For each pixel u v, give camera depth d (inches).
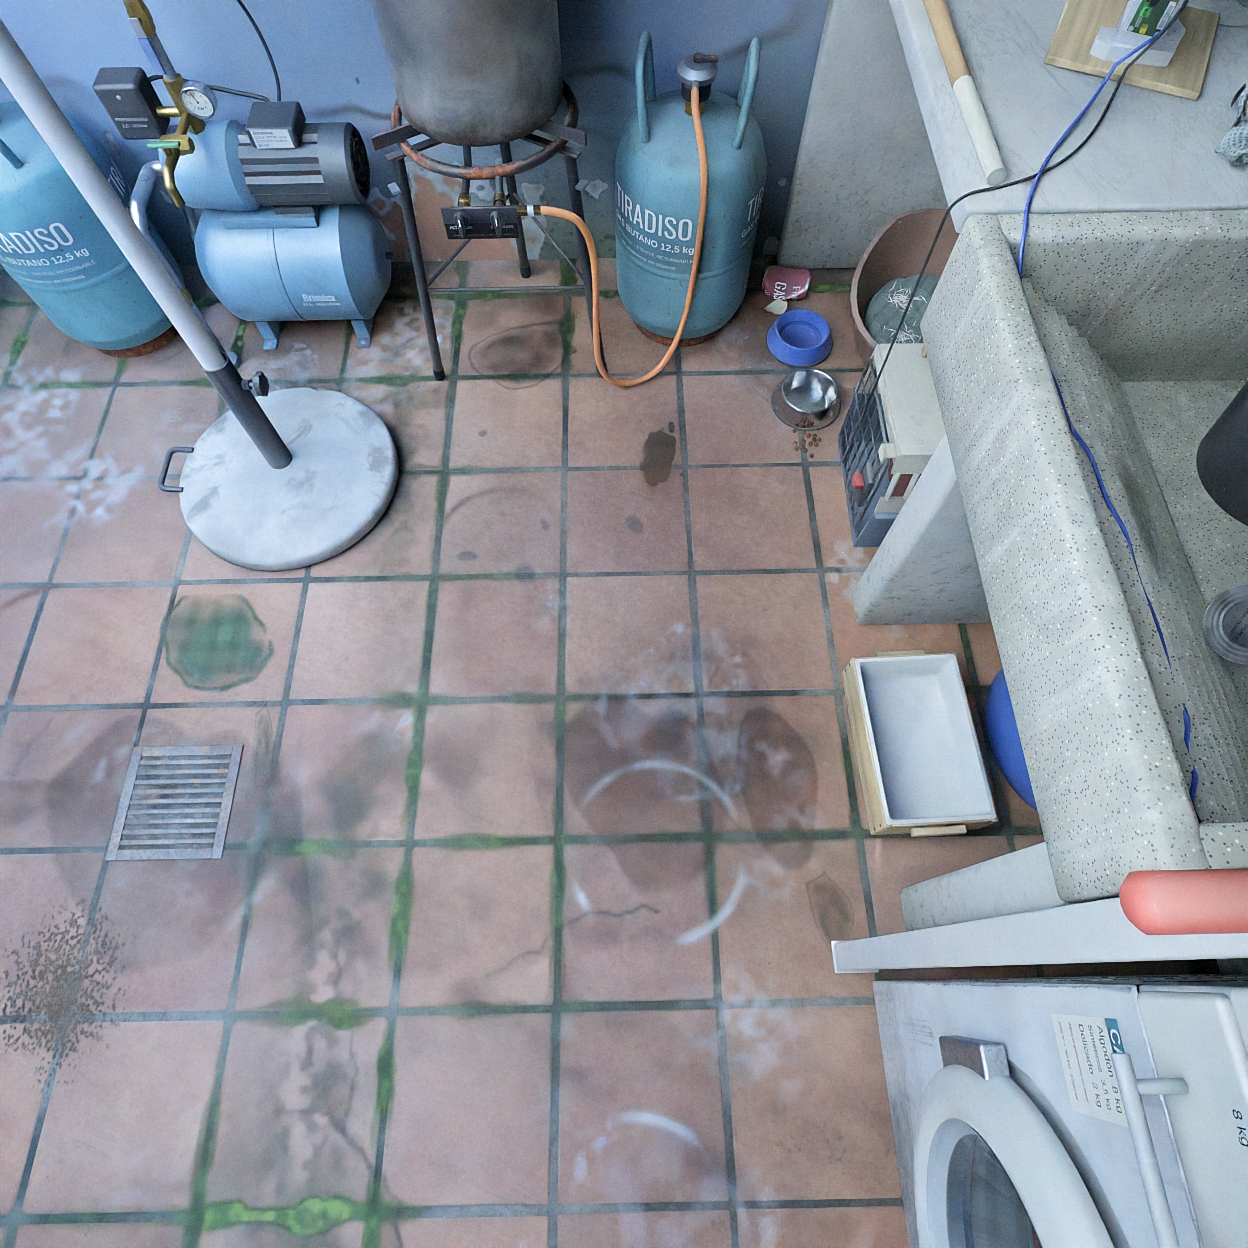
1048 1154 26.39
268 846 52.83
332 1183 44.80
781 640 59.09
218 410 68.95
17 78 35.55
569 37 58.65
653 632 59.46
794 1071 47.01
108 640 59.51
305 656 58.82
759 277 75.42
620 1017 48.32
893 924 50.48
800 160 65.78
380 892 51.52
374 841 53.01
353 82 61.29
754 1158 45.17
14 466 66.52
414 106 48.67
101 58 59.37
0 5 56.05
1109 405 32.98
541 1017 48.35
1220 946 17.25
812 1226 43.79
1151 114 32.95
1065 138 32.32
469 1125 45.96
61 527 63.88
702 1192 44.48
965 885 40.89
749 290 74.62
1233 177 31.22
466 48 44.45
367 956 49.91
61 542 63.31
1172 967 49.28
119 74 54.10
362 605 60.62
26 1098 46.71
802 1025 48.06
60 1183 44.90
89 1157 45.42
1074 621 23.80
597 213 72.17
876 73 59.32
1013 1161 27.16
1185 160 31.68
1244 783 26.11
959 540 47.66
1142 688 22.04
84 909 51.25
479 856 52.51
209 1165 45.17
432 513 64.18
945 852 52.39
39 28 57.44
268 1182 44.84
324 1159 45.30
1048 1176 25.84
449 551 62.62
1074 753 23.94
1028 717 26.62
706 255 61.16
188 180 58.26
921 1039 40.16
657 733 56.06
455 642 59.23
